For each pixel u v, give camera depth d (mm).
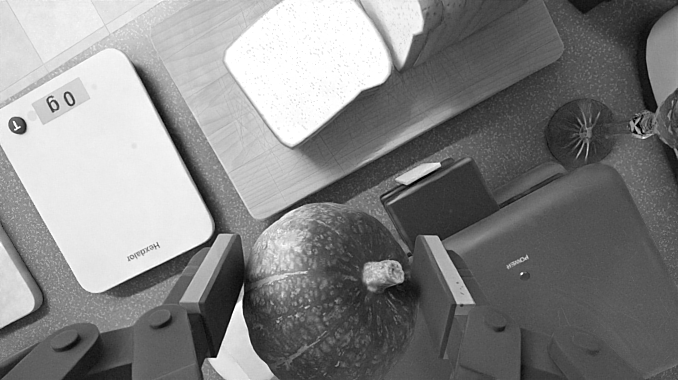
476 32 295
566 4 308
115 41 336
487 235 241
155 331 75
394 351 109
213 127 319
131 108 325
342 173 317
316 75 270
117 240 342
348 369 100
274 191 323
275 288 102
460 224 257
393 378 256
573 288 240
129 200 337
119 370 73
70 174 337
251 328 108
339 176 318
